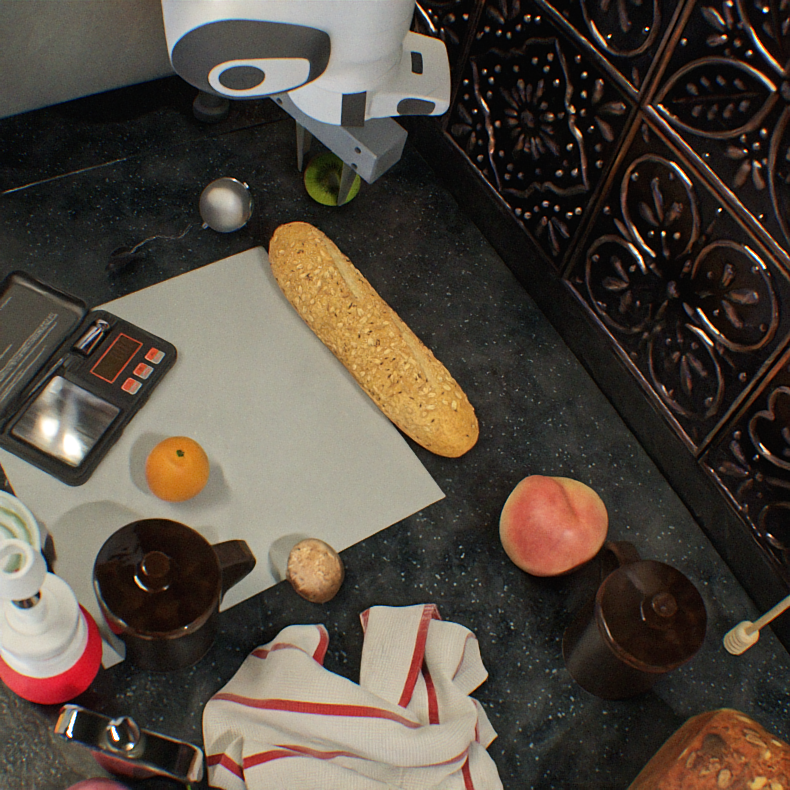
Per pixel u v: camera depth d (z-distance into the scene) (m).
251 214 0.908
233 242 0.914
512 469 0.829
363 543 0.767
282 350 0.855
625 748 0.707
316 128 0.830
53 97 0.838
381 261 0.933
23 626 0.572
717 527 0.812
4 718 0.637
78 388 0.782
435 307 0.913
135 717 0.657
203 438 0.793
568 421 0.868
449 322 0.906
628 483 0.842
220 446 0.792
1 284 0.832
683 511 0.836
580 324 0.890
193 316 0.859
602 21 0.732
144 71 0.871
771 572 0.767
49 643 0.572
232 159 0.976
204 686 0.680
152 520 0.652
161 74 0.885
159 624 0.612
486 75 0.888
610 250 0.825
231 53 0.633
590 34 0.745
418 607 0.725
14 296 0.835
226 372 0.832
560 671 0.734
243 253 0.909
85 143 0.956
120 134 0.971
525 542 0.730
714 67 0.651
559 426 0.863
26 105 0.829
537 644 0.744
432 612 0.717
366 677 0.676
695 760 0.590
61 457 0.745
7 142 0.939
